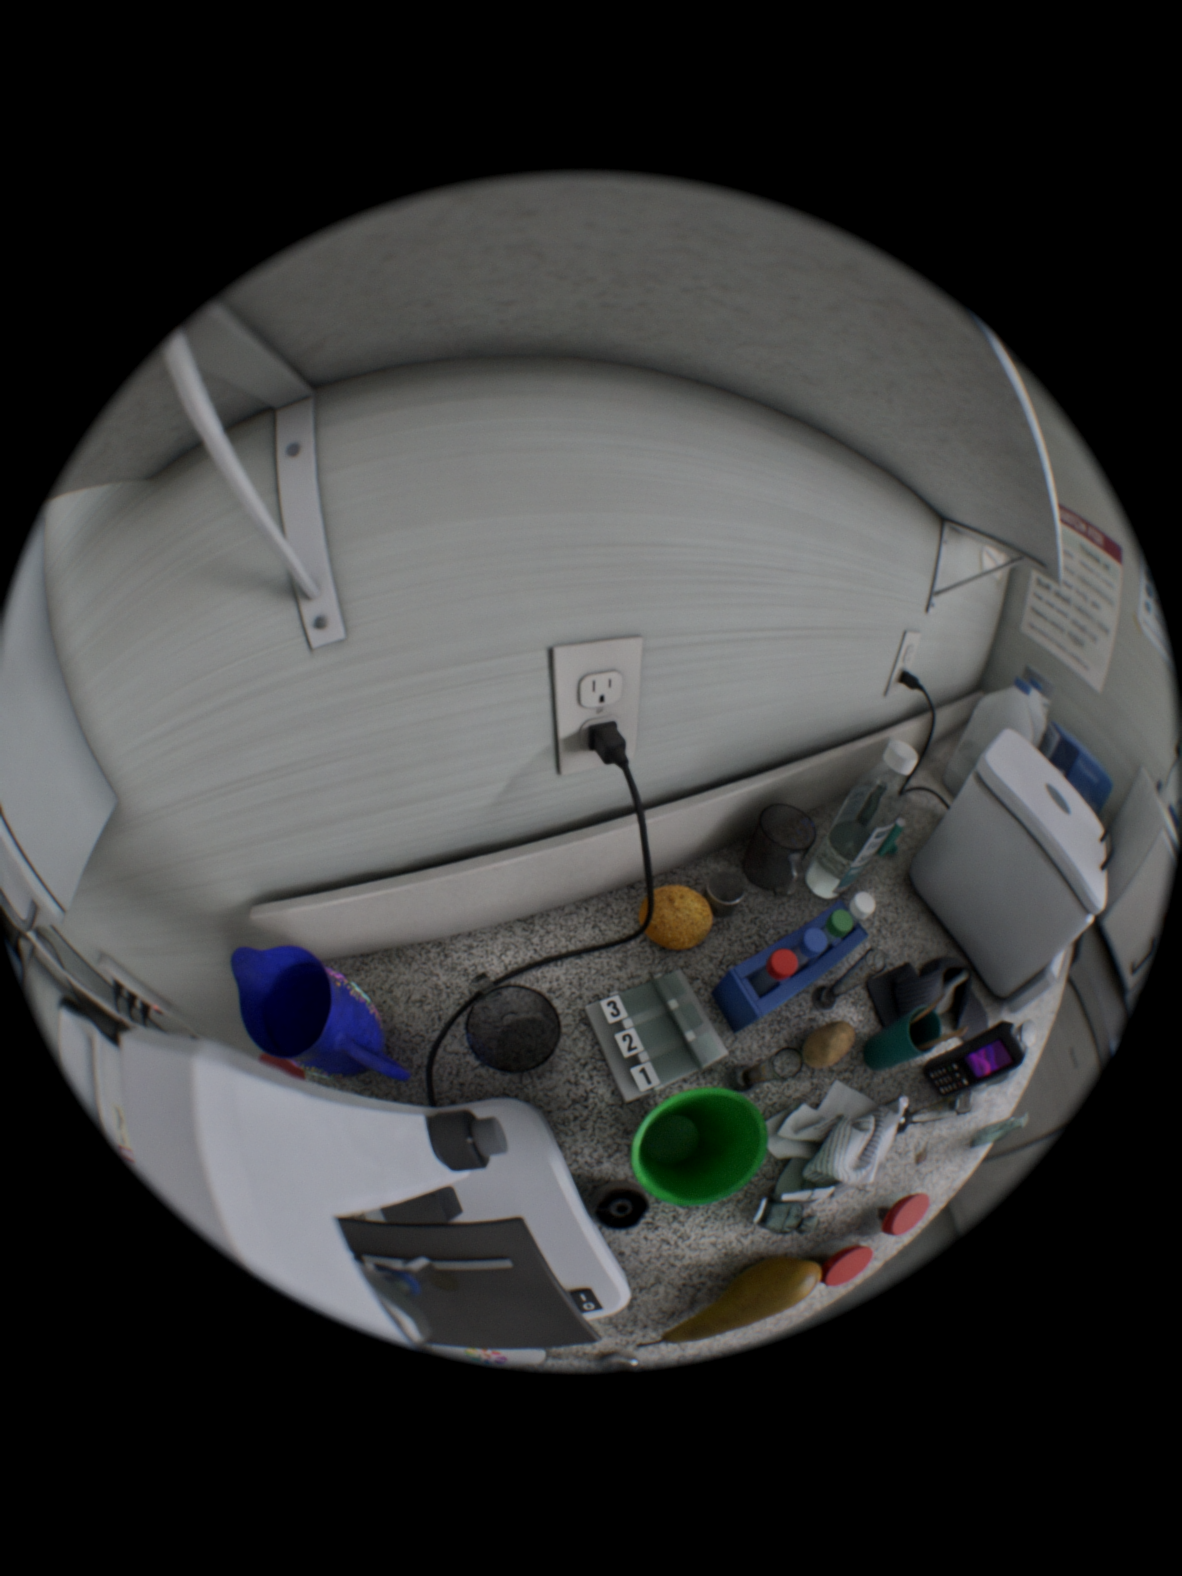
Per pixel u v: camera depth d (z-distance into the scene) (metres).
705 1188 0.118
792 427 0.185
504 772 0.303
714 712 0.347
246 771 0.211
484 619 0.224
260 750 0.208
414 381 0.113
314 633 0.180
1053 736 0.354
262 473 0.109
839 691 0.407
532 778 0.317
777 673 0.346
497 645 0.238
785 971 0.221
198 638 0.144
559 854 0.333
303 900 0.270
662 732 0.338
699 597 0.266
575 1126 0.213
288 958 0.216
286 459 0.109
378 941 0.325
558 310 0.073
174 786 0.182
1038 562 0.152
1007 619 0.531
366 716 0.231
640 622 0.264
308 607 0.169
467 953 0.344
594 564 0.226
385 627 0.203
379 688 0.224
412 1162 0.094
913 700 0.524
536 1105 0.228
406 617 0.204
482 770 0.294
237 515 0.116
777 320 0.054
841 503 0.242
